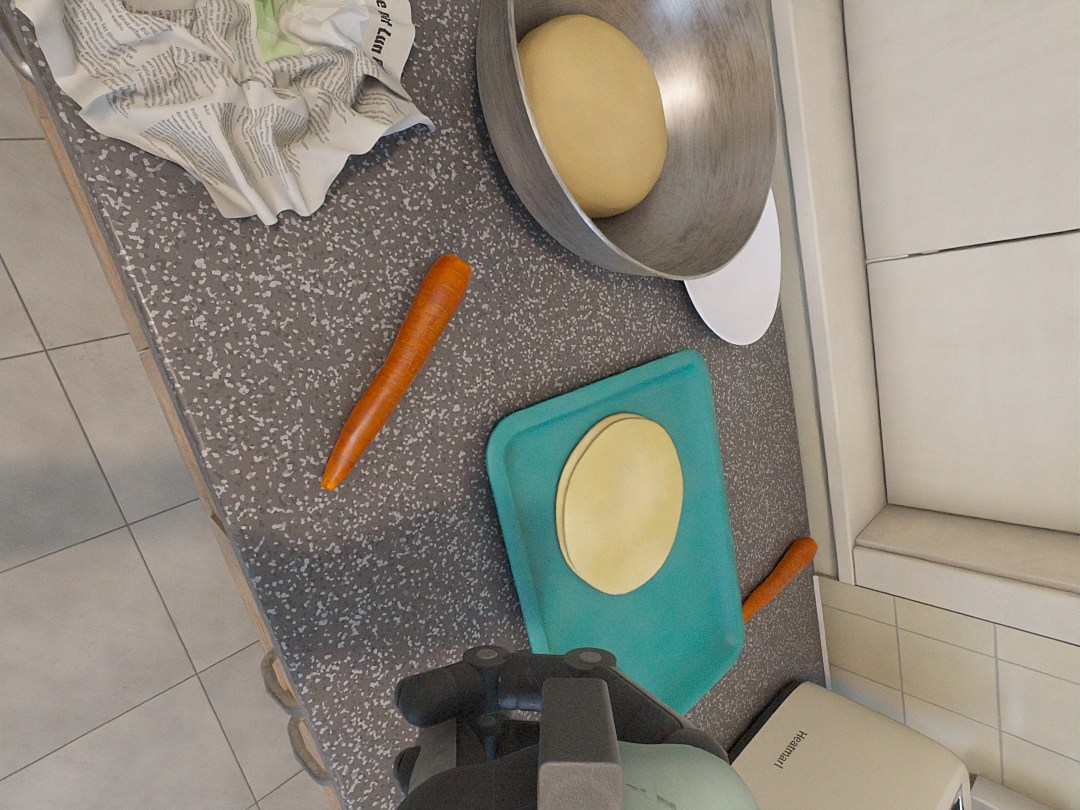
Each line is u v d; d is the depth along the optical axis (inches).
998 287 23.59
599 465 19.22
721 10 17.25
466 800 4.61
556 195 12.98
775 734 25.75
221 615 44.27
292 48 12.76
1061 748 23.96
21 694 37.18
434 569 15.80
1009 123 21.68
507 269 16.84
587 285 18.89
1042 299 22.68
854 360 27.11
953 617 25.44
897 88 23.87
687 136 19.28
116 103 10.63
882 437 29.32
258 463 12.81
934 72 22.81
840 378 26.25
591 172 15.83
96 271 38.41
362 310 14.15
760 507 26.48
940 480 27.87
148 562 41.09
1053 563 23.24
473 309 16.18
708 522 23.49
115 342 39.24
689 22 17.81
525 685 6.96
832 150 24.71
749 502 25.86
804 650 30.10
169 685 42.30
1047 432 24.02
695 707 24.04
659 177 19.40
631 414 20.26
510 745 7.04
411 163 14.76
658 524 21.33
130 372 39.86
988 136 22.24
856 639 29.66
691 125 19.21
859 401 27.70
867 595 28.31
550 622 18.48
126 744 40.84
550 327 17.98
